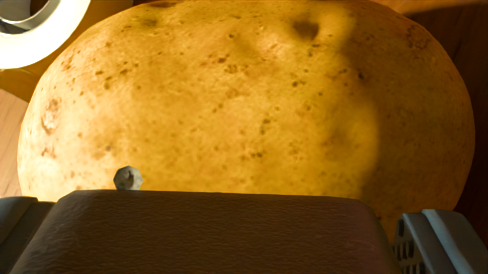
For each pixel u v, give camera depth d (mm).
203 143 169
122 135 173
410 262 132
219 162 168
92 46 187
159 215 62
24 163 189
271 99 167
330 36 173
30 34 260
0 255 118
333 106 166
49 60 258
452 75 180
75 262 54
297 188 167
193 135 170
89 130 175
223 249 56
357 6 180
